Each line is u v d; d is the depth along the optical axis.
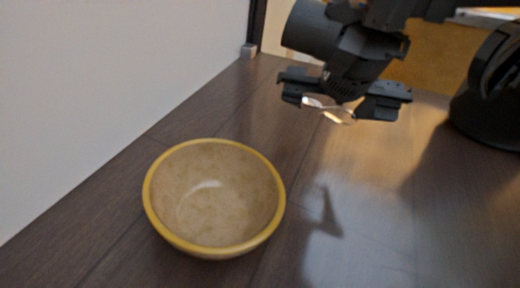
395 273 0.329
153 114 0.548
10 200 0.341
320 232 0.371
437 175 0.460
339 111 0.612
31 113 0.331
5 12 0.276
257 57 0.848
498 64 0.480
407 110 0.621
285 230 0.373
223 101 0.637
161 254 0.343
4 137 0.312
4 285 0.311
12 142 0.321
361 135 0.544
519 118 0.469
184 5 0.529
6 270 0.324
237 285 0.315
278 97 0.656
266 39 1.256
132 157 0.482
